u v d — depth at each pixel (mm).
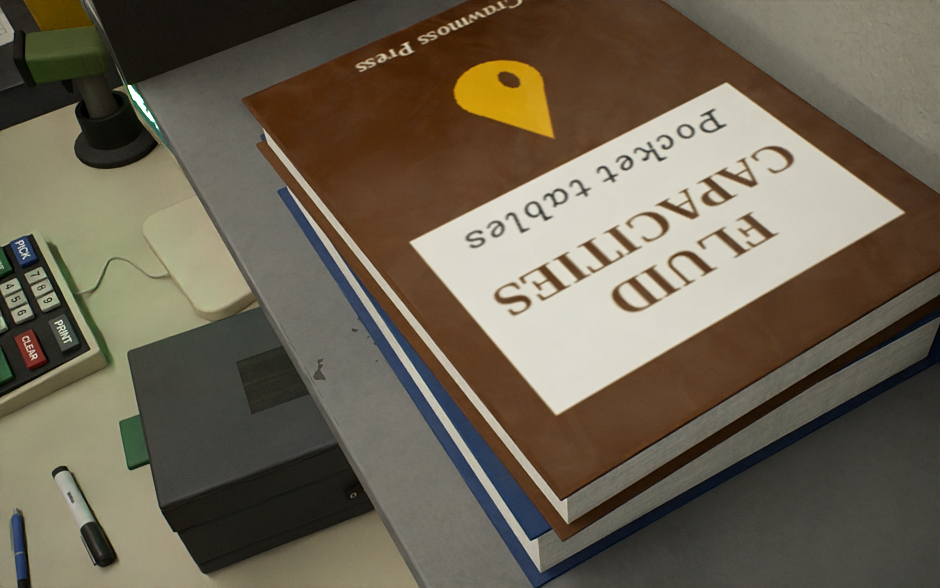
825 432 437
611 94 480
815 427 437
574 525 373
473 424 404
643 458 373
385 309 445
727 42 555
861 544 404
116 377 1258
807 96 515
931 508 412
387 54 514
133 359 1085
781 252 410
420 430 454
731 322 390
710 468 420
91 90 1446
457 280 414
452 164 458
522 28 518
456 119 478
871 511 413
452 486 435
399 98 491
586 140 461
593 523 400
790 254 409
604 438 362
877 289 394
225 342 1089
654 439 360
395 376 474
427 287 413
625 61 495
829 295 394
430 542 419
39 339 1266
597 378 378
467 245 426
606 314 397
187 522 999
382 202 446
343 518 1093
